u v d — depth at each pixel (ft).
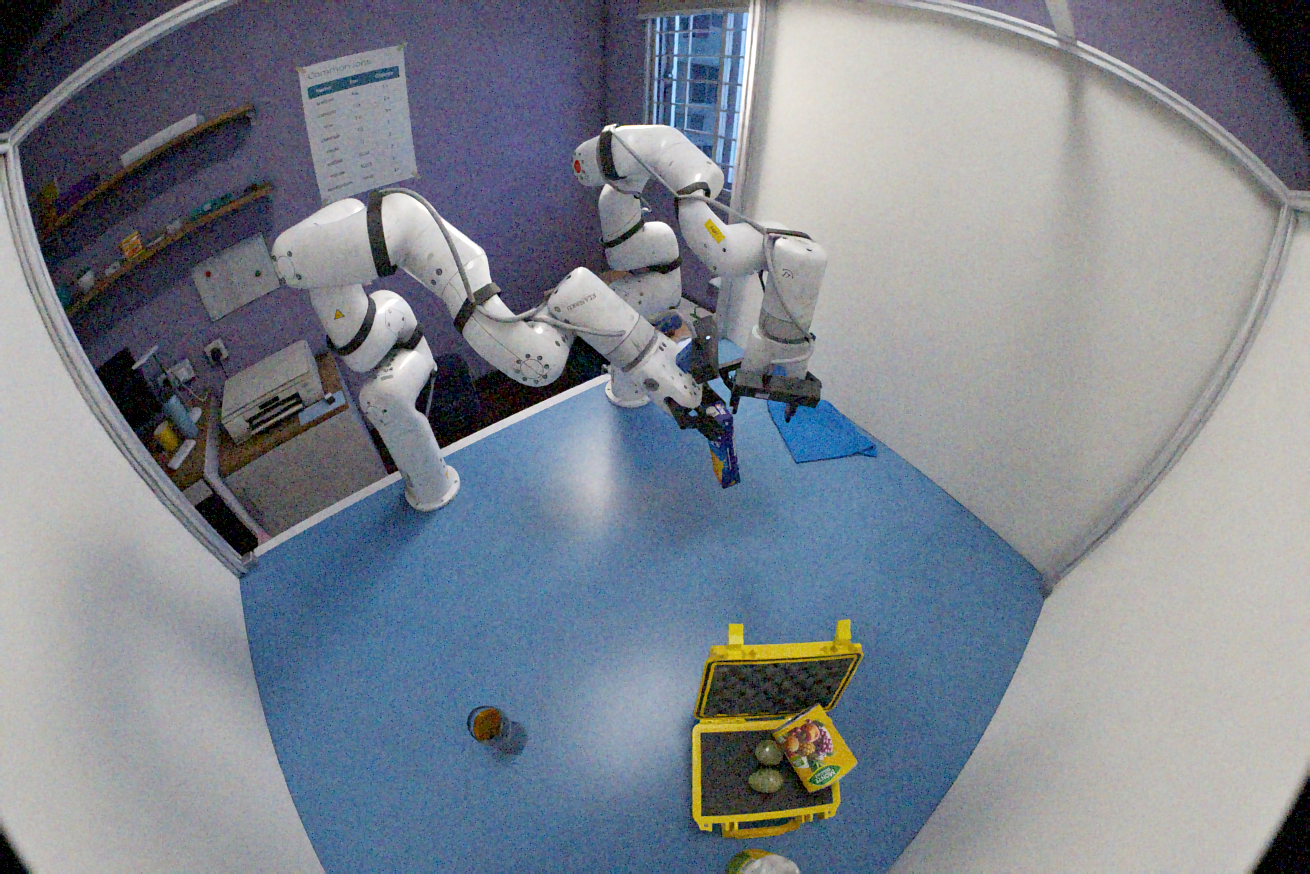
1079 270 1.574
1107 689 0.995
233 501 4.037
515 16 4.070
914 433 3.085
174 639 1.273
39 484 0.612
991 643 2.157
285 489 4.677
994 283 2.082
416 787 1.643
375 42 3.285
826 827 1.560
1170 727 0.501
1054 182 1.448
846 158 2.456
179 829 0.591
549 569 2.568
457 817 1.570
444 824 1.534
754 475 3.113
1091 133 1.091
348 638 2.150
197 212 2.824
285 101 3.073
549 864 1.457
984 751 1.600
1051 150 1.356
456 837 1.497
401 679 2.031
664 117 5.625
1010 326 2.114
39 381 0.661
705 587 2.514
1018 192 1.667
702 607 2.426
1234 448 0.743
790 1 1.946
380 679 2.013
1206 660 0.495
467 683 2.062
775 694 1.698
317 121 3.536
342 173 4.215
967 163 1.828
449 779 1.699
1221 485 0.790
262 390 4.170
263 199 3.675
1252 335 0.642
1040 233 1.680
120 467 1.290
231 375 4.597
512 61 4.570
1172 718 0.516
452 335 6.938
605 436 3.344
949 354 2.572
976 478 2.753
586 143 2.127
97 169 1.602
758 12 2.103
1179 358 1.186
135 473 1.430
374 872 1.277
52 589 0.556
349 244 1.302
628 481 3.050
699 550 2.687
